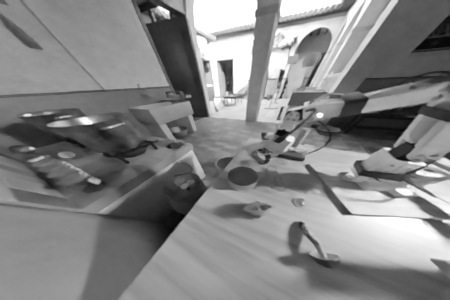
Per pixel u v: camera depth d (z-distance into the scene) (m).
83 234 0.283
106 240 0.302
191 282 0.136
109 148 0.513
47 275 0.159
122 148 0.542
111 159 0.644
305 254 0.154
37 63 0.885
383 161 0.177
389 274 0.136
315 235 0.172
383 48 1.311
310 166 0.299
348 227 0.180
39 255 0.182
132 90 1.472
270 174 0.285
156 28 1.893
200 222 0.194
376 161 0.189
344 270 0.140
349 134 1.962
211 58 5.464
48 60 0.919
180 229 0.186
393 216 0.184
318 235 0.172
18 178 0.404
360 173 0.205
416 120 0.146
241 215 0.202
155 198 0.675
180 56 2.142
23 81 0.865
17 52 0.811
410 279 0.132
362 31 2.057
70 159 0.652
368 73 1.502
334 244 0.162
